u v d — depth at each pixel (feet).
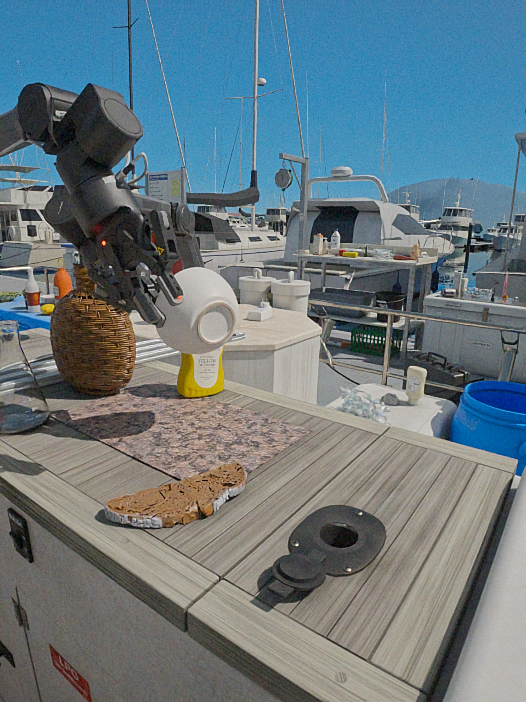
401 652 1.165
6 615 2.648
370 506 1.815
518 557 1.336
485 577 1.587
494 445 4.596
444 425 5.343
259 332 5.314
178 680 1.569
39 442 2.266
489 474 2.059
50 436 2.335
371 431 2.488
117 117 1.614
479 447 4.715
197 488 1.832
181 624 1.325
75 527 1.636
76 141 1.660
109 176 1.701
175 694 1.607
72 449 2.210
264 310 6.006
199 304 2.104
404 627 1.244
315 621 1.265
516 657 1.004
